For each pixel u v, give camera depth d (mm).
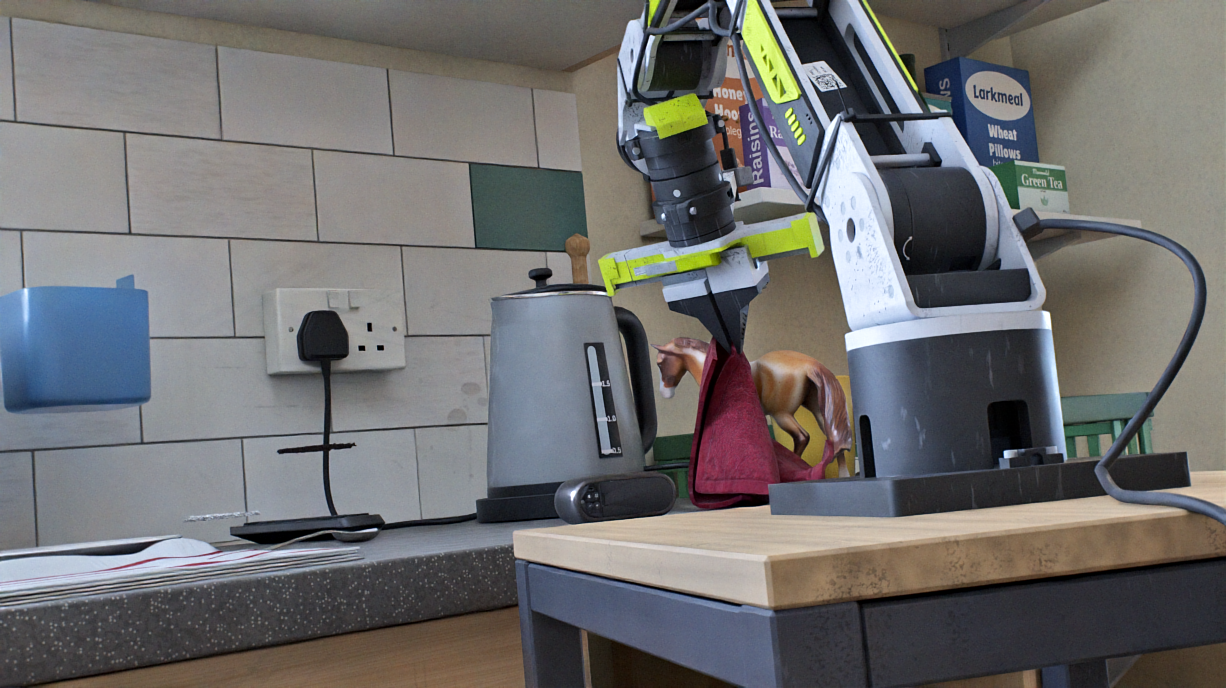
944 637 422
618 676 1658
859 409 643
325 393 1407
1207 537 448
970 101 2149
